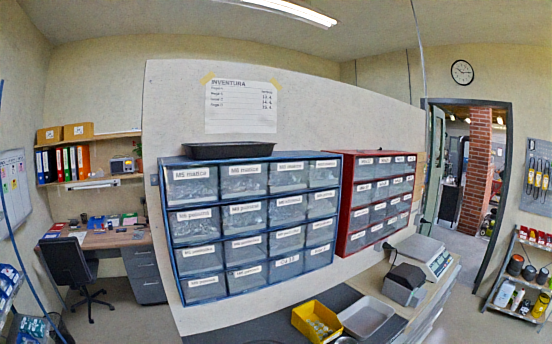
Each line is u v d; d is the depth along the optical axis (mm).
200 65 525
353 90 808
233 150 462
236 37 2334
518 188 1195
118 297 1727
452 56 1667
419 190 1211
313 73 3005
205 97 548
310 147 742
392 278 792
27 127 1068
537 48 618
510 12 551
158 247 544
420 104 2187
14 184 855
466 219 3064
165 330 1470
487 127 2568
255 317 750
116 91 1834
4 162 704
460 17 1064
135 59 1862
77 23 1106
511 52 973
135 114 1996
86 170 1662
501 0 513
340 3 1469
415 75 2168
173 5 1412
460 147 3267
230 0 1280
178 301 590
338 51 2703
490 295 1181
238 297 697
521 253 1081
